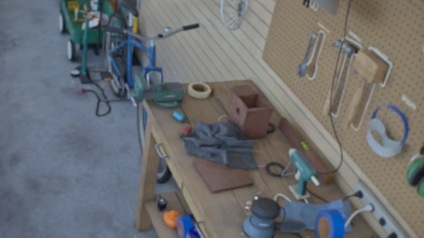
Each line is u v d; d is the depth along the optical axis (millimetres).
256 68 2663
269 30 2456
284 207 1923
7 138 3312
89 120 3657
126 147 3486
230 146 2139
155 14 4034
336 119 2044
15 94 3747
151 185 2693
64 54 4369
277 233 1810
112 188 3130
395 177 1748
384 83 1769
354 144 1950
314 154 2157
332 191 2060
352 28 1902
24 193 2933
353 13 1887
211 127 2218
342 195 2049
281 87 2468
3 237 2619
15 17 4809
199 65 3322
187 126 2198
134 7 3379
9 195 2891
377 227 1892
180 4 3543
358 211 1832
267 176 2071
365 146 1891
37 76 4007
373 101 1832
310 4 2133
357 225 1911
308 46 2097
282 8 2334
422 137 1616
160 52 3984
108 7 4552
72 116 3658
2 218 2730
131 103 3933
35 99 3743
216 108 2418
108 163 3315
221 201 1902
